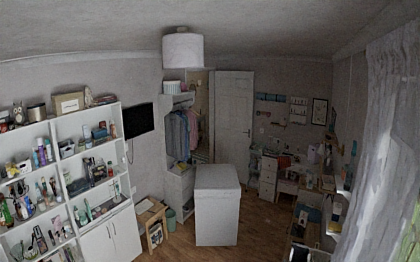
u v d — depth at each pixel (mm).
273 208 3188
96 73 1904
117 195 2209
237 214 2320
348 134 1311
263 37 1566
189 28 1252
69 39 1041
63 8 544
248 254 2346
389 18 450
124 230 2085
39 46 982
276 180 3275
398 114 364
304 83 3052
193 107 6066
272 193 3283
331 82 2745
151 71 2613
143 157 2650
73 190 1556
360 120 979
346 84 1528
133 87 2380
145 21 973
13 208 1146
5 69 1047
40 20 570
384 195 628
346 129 1412
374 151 522
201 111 6487
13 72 1124
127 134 2279
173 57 1131
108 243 1883
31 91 1303
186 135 2701
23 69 1206
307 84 3021
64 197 1497
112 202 2092
